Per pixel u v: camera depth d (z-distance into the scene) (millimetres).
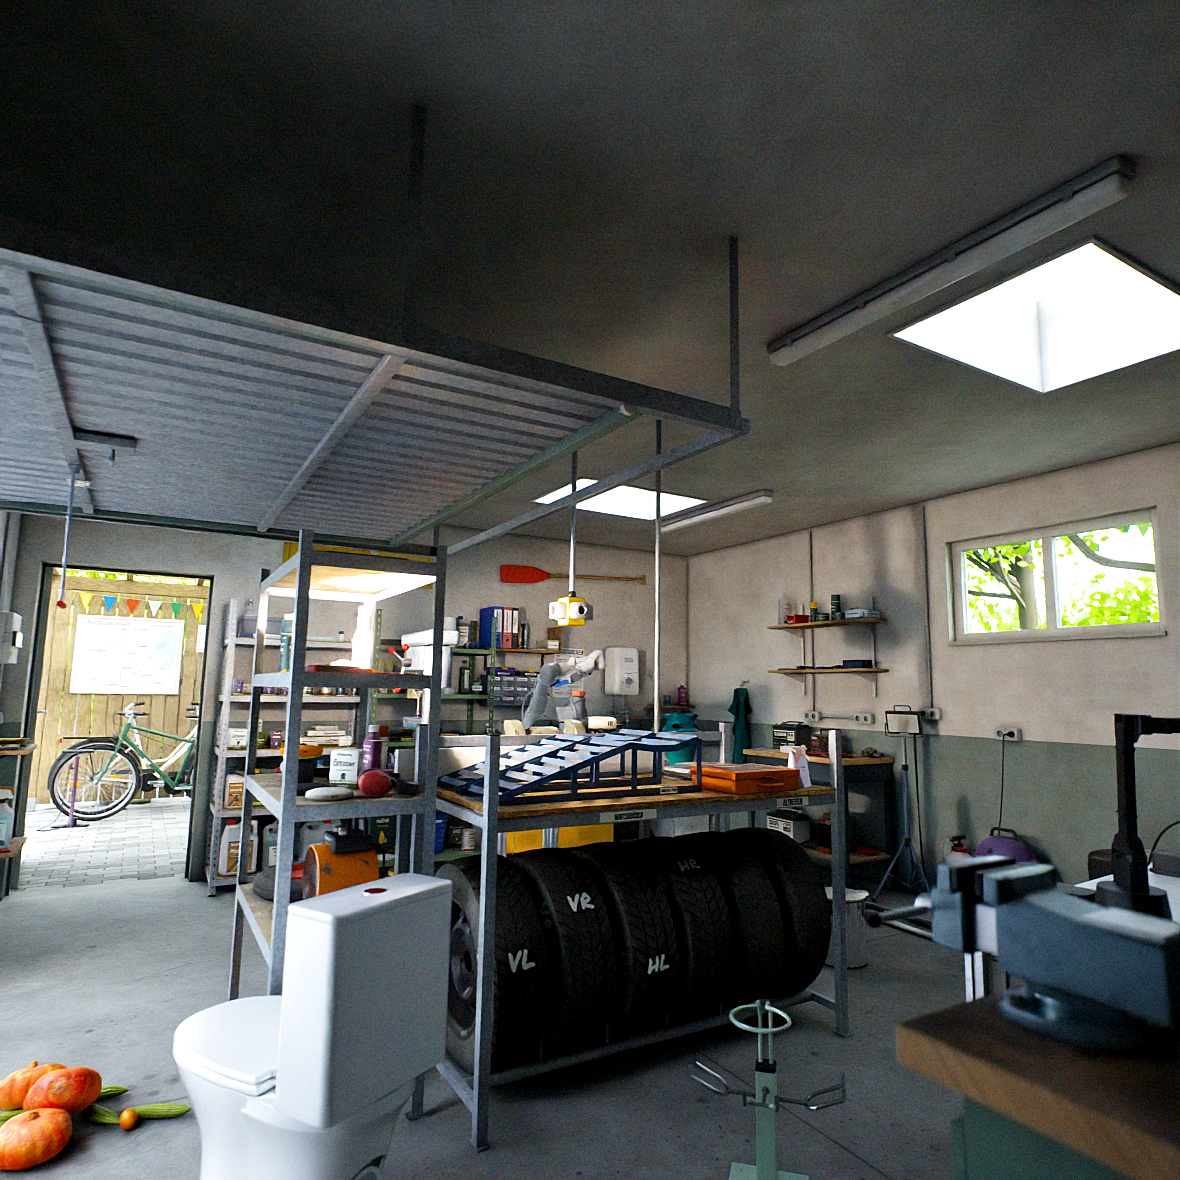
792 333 2712
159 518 3468
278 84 1644
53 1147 1991
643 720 6786
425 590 5878
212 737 5023
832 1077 2514
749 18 1465
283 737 5127
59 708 7619
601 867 2628
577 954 2350
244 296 1469
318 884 2224
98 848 5825
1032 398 3296
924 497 4960
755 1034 2822
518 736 3009
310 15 1474
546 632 6380
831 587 5689
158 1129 2158
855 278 2371
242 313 1487
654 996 2488
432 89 1651
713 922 2624
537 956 2284
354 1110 1525
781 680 6054
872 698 5289
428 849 2335
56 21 1497
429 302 2561
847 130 1751
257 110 1719
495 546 6223
